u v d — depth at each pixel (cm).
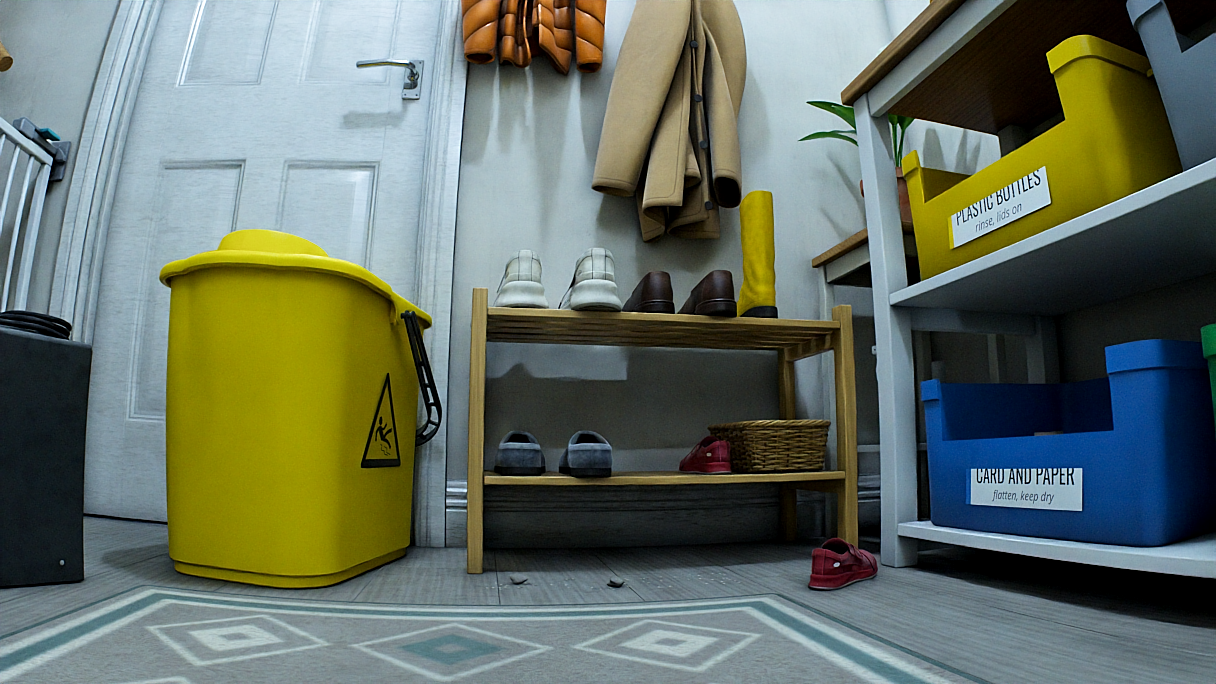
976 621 62.0
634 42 137.7
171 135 134.7
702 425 138.8
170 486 81.2
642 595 85.3
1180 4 70.4
